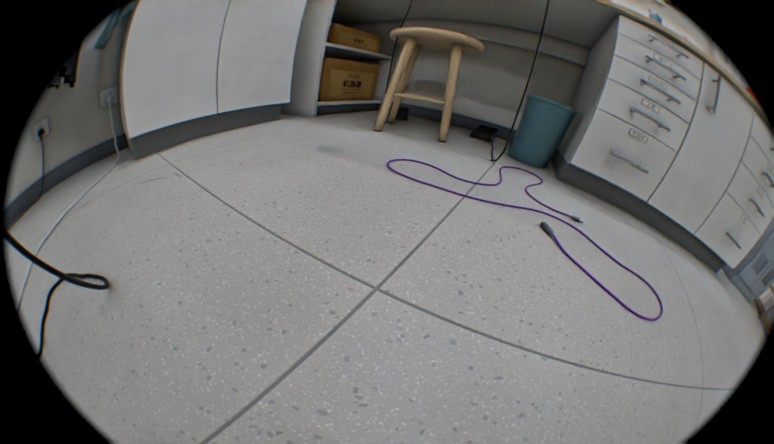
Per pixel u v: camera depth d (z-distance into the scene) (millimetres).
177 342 118
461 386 138
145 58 186
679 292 249
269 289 190
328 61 747
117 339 87
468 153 664
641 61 220
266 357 135
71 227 149
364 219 302
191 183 320
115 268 145
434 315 197
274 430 84
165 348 108
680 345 141
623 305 217
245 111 653
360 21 837
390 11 648
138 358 86
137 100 265
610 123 405
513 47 712
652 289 249
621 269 290
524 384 137
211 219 253
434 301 209
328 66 770
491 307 210
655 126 323
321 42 615
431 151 610
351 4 554
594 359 153
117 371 61
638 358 143
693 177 311
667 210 420
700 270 345
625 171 456
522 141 666
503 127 1028
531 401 122
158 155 424
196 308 152
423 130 865
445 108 651
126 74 175
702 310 198
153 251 186
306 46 647
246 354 133
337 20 807
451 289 224
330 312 183
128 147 495
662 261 339
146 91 271
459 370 150
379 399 123
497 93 929
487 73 877
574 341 175
